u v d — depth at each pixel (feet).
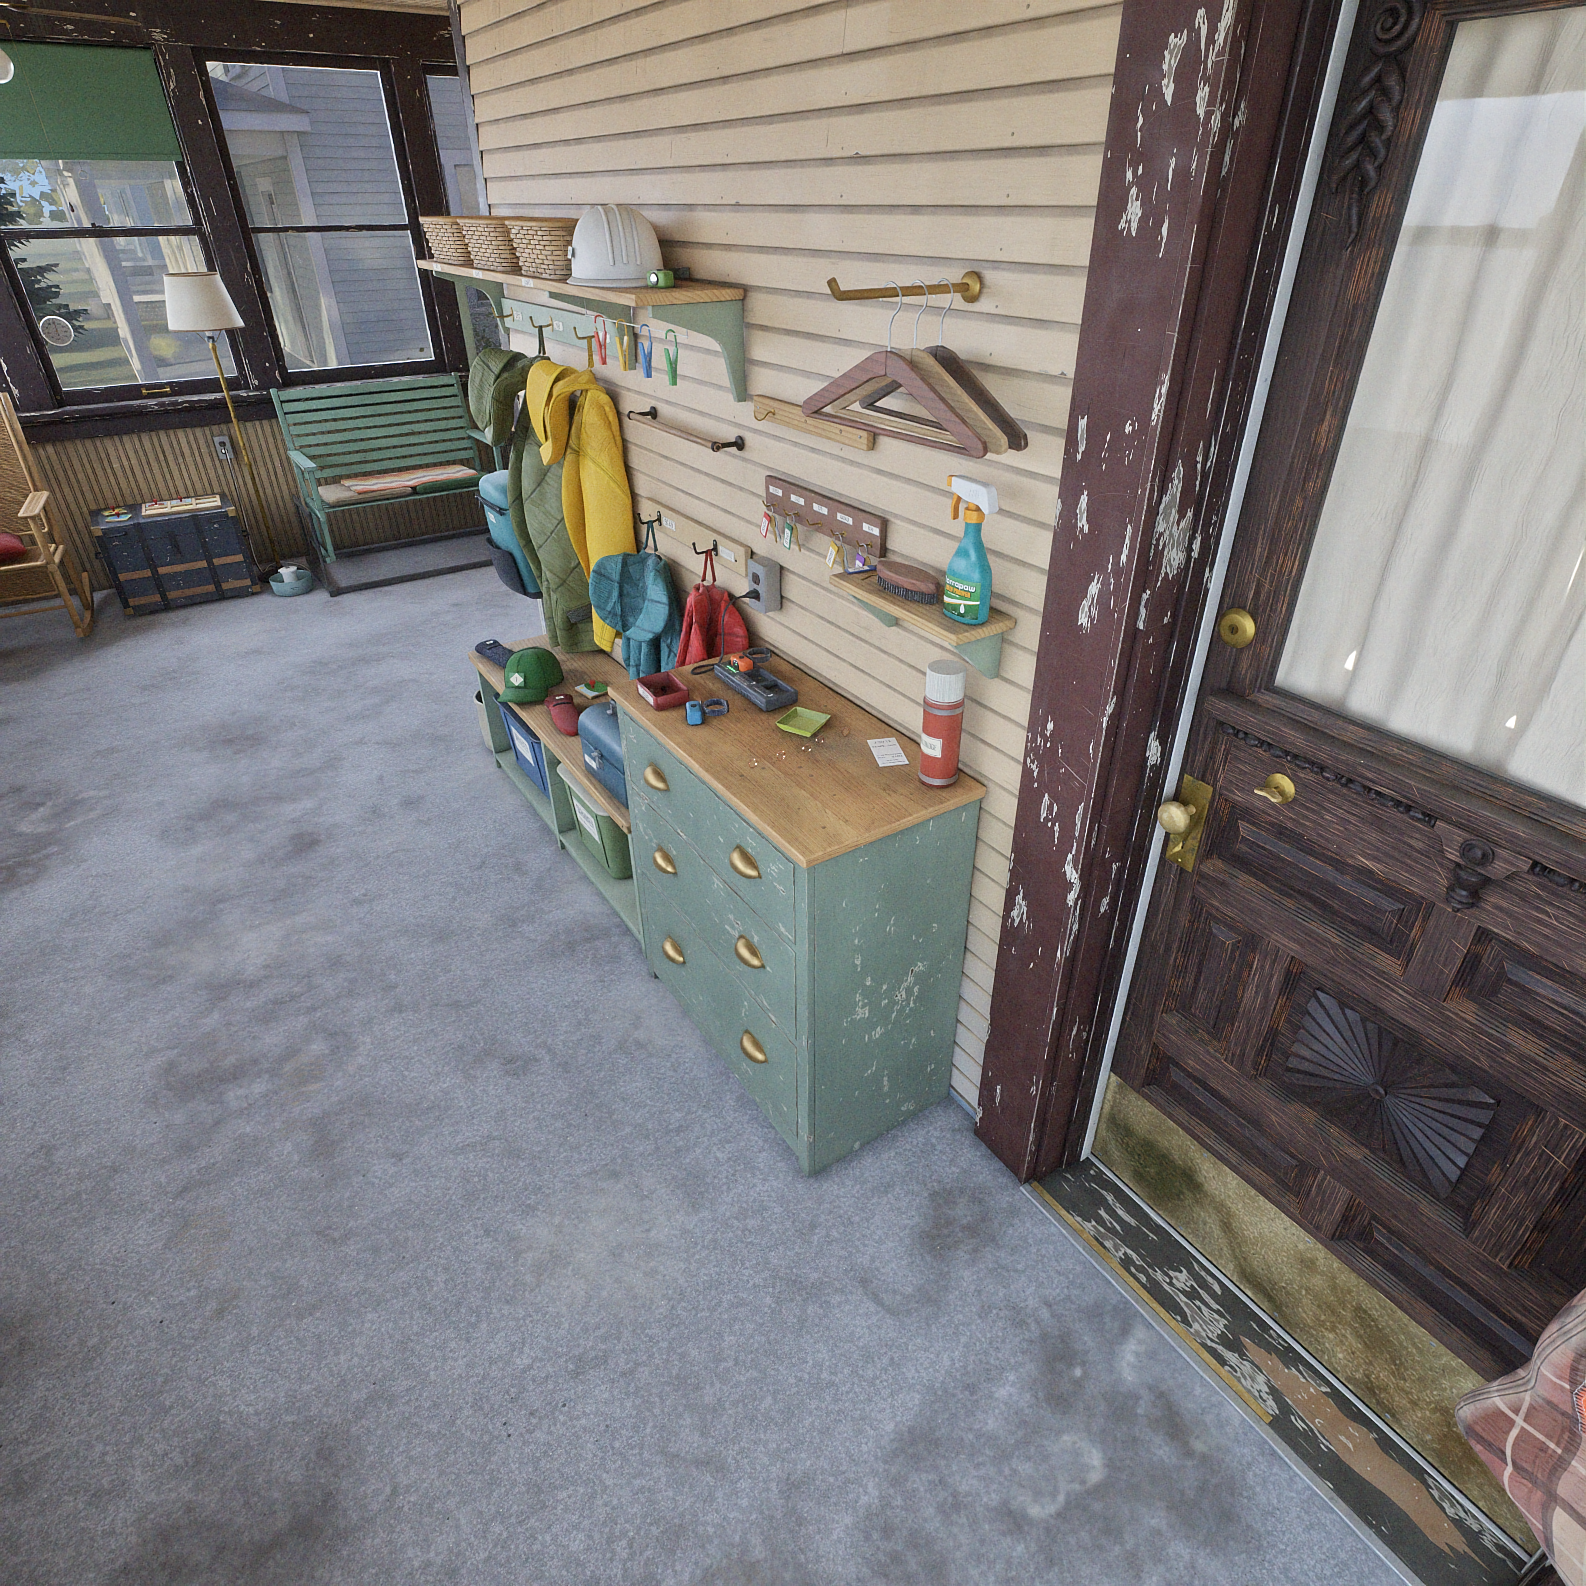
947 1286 6.077
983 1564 4.842
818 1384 5.580
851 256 5.514
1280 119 3.573
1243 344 3.970
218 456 17.155
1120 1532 4.954
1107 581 4.517
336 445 17.373
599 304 7.737
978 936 6.456
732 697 6.917
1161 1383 5.572
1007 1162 6.785
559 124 8.031
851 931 5.793
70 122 14.348
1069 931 5.484
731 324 6.532
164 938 8.991
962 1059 7.085
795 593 7.092
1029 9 4.084
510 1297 6.034
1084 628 4.722
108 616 15.984
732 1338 5.808
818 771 6.019
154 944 8.921
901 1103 7.012
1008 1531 4.959
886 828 5.493
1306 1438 5.304
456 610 16.119
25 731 12.528
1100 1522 4.992
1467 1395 3.522
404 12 15.900
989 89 4.391
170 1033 7.966
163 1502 5.095
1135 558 4.331
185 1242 6.366
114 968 8.645
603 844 9.184
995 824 5.947
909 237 5.066
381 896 9.515
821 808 5.655
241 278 16.239
